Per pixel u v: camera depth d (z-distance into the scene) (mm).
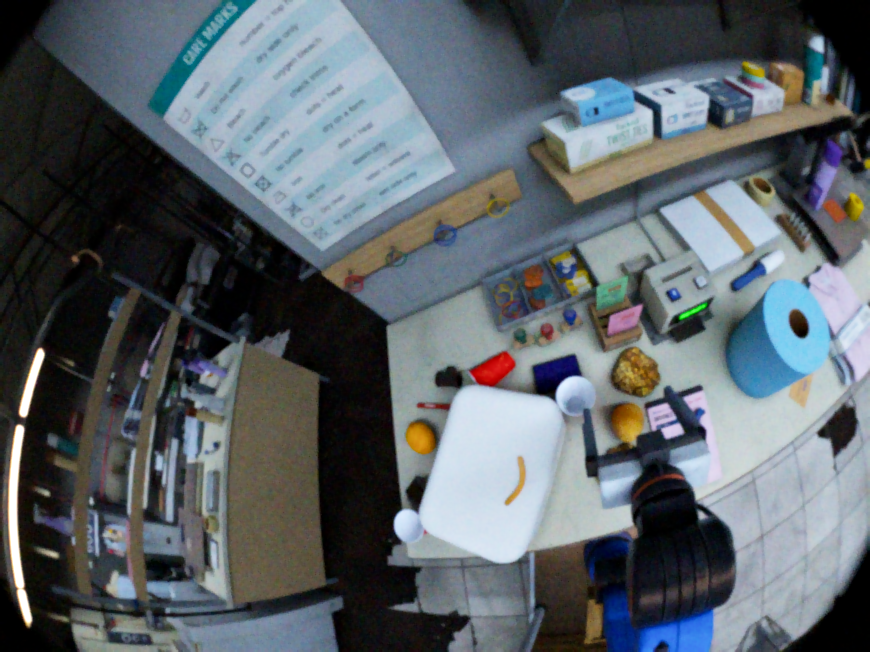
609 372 572
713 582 72
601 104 305
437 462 528
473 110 429
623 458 246
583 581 746
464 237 703
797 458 479
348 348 2412
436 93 397
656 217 636
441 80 376
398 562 1392
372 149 474
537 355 685
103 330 2334
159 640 779
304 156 459
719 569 75
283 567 1216
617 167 363
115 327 906
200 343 3870
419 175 537
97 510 1254
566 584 773
